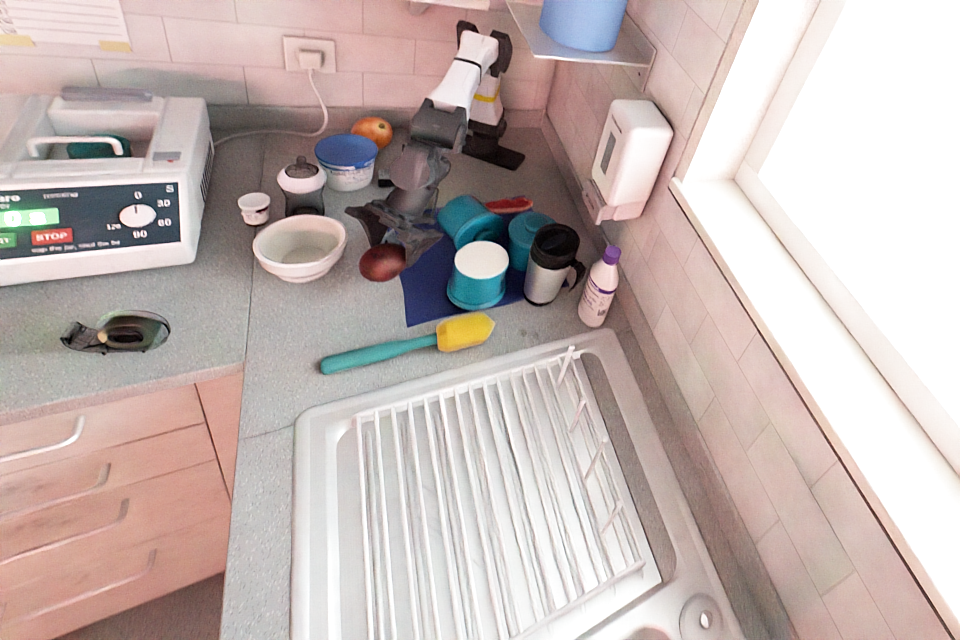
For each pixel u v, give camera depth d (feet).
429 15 3.857
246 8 3.267
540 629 2.213
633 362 3.377
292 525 2.165
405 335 2.962
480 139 4.241
